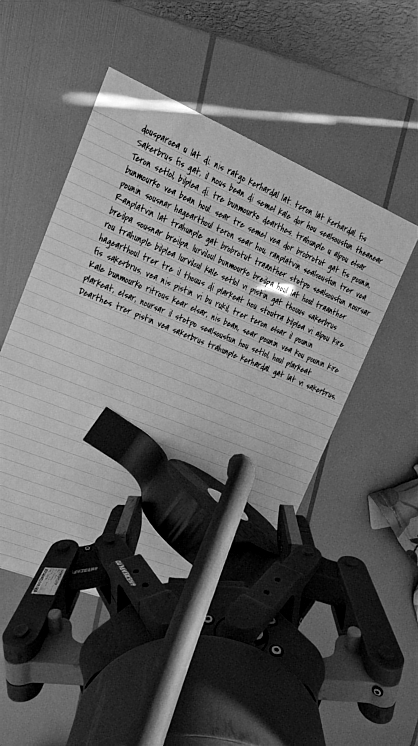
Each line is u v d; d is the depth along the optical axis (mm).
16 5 266
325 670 172
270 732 120
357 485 339
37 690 175
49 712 329
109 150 283
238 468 91
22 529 308
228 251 302
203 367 310
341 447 333
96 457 308
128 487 314
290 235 306
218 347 310
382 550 350
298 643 175
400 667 166
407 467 343
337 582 214
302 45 397
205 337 308
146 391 307
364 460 337
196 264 300
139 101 282
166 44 280
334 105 299
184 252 298
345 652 180
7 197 279
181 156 290
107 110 280
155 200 291
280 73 292
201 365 310
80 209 285
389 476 342
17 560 310
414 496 327
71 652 174
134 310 299
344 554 346
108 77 277
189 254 299
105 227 289
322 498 337
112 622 179
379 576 353
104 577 221
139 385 306
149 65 280
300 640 176
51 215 284
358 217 311
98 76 277
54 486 307
